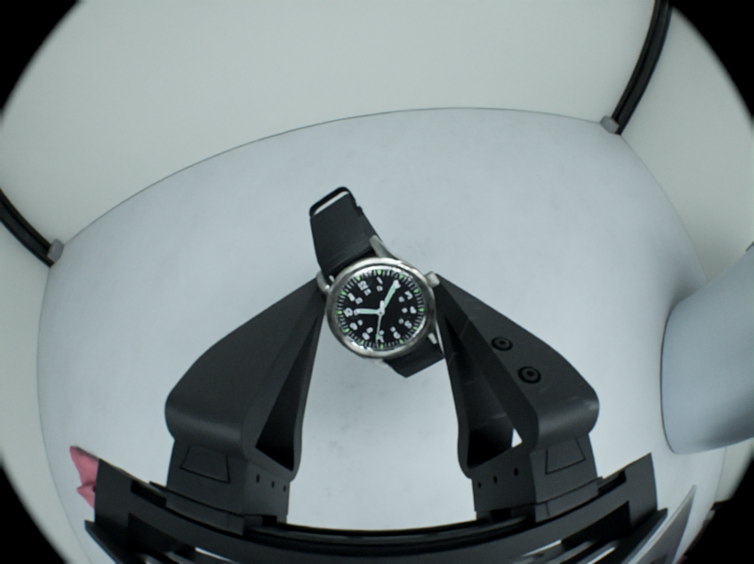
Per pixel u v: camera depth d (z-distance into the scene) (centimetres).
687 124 20.9
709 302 15.4
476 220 31.9
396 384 24.6
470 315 8.0
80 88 12.2
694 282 28.5
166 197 35.1
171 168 36.2
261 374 5.4
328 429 23.0
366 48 29.2
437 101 40.7
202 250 30.6
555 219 32.4
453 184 34.2
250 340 6.5
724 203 17.7
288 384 8.4
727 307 10.9
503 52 31.1
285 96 33.4
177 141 32.3
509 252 30.1
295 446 7.6
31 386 17.4
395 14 24.3
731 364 8.1
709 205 23.5
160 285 28.8
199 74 24.2
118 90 18.1
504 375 5.8
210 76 25.3
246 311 27.5
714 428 8.4
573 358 24.9
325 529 5.4
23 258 20.2
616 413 21.7
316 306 9.5
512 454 5.1
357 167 35.4
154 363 24.8
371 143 37.6
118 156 27.7
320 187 34.0
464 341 8.2
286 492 6.4
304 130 39.5
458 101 41.2
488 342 6.8
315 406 23.8
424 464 21.6
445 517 19.2
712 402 10.2
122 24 8.8
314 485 20.7
